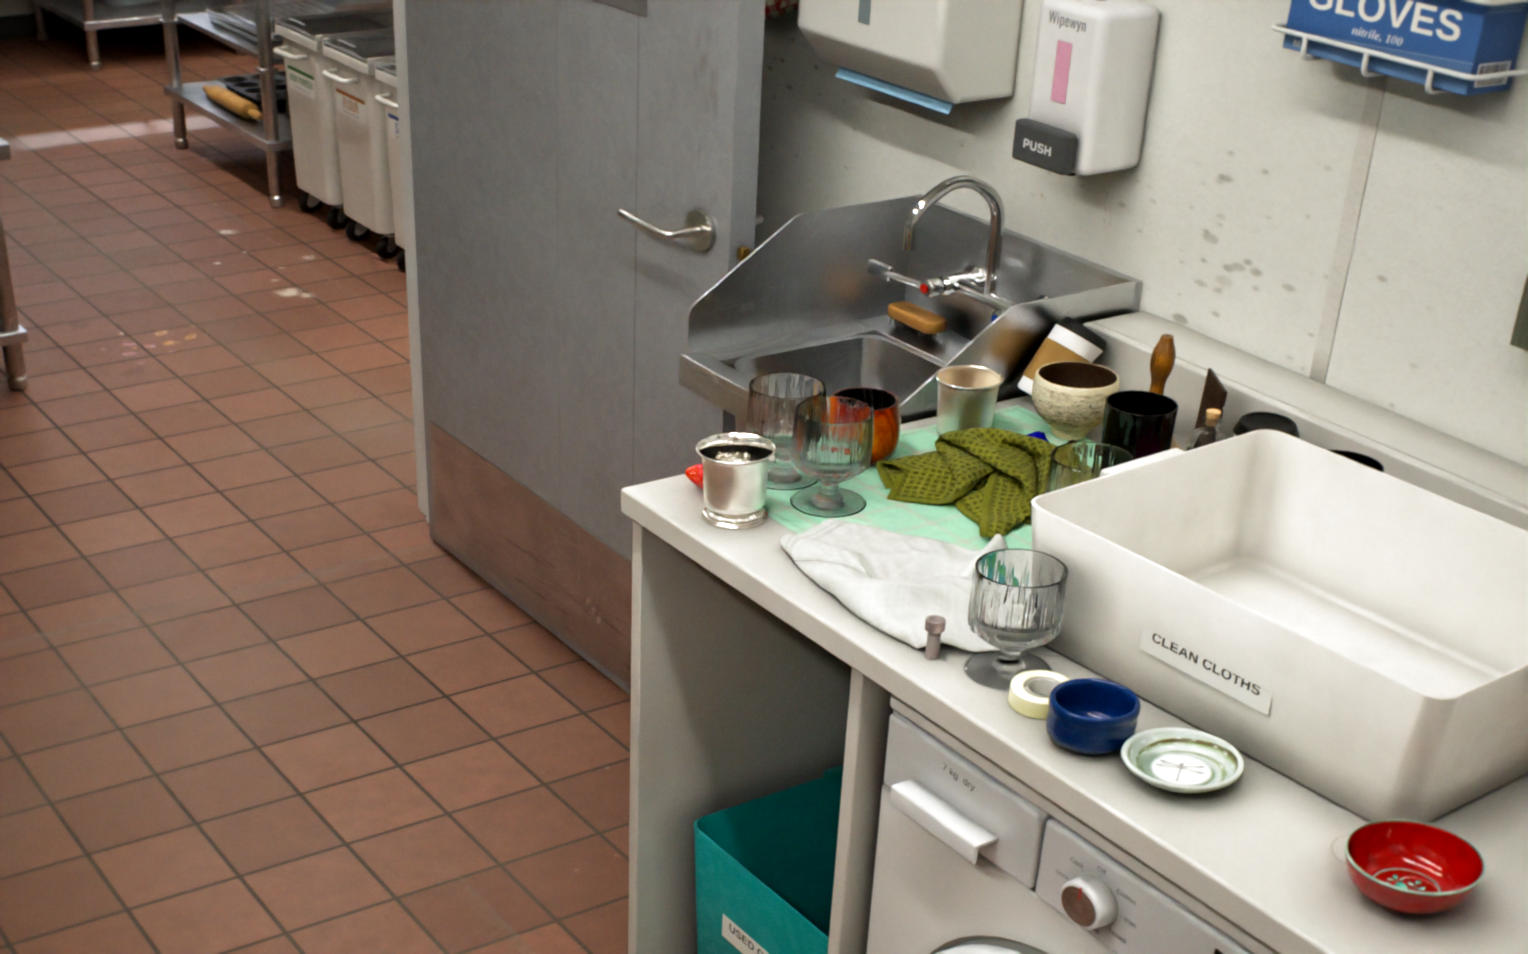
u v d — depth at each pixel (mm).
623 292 3011
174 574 3720
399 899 2853
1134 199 2430
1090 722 1660
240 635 3523
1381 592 1915
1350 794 1616
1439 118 2043
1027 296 2613
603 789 3126
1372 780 1590
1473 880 1496
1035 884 1807
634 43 2793
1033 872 1798
